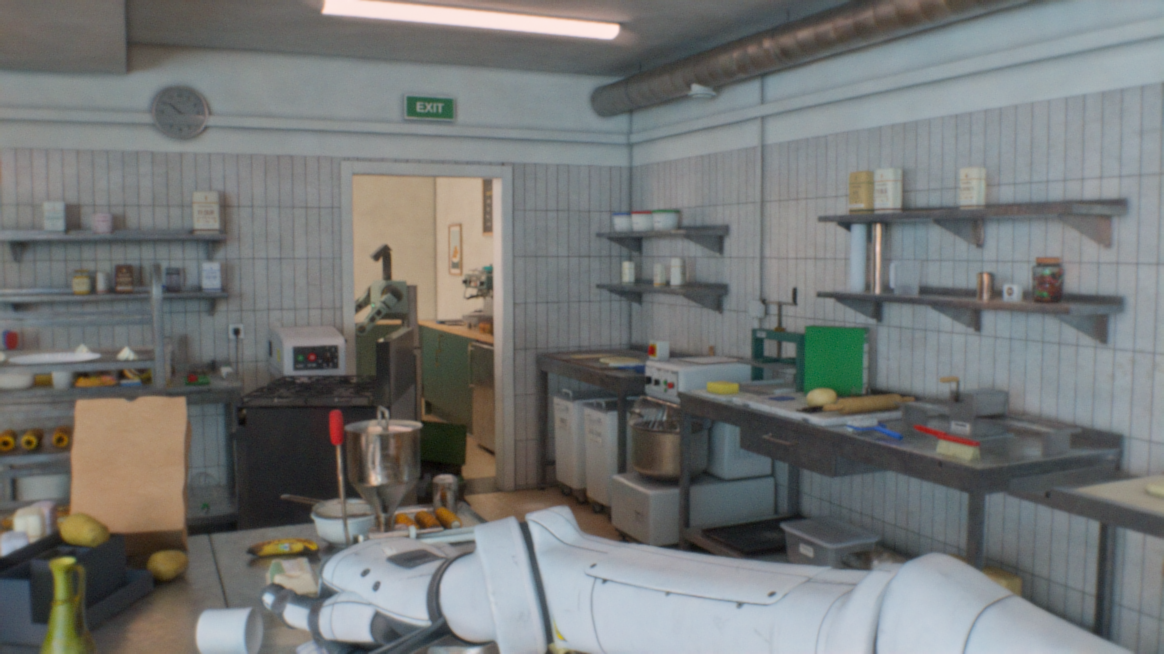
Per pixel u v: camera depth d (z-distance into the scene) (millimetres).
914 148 4279
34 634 1803
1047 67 3627
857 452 3636
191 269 5608
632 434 5149
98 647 1808
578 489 6175
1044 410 3697
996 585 396
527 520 626
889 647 381
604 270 6693
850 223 4421
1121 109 3352
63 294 5237
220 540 2501
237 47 5573
